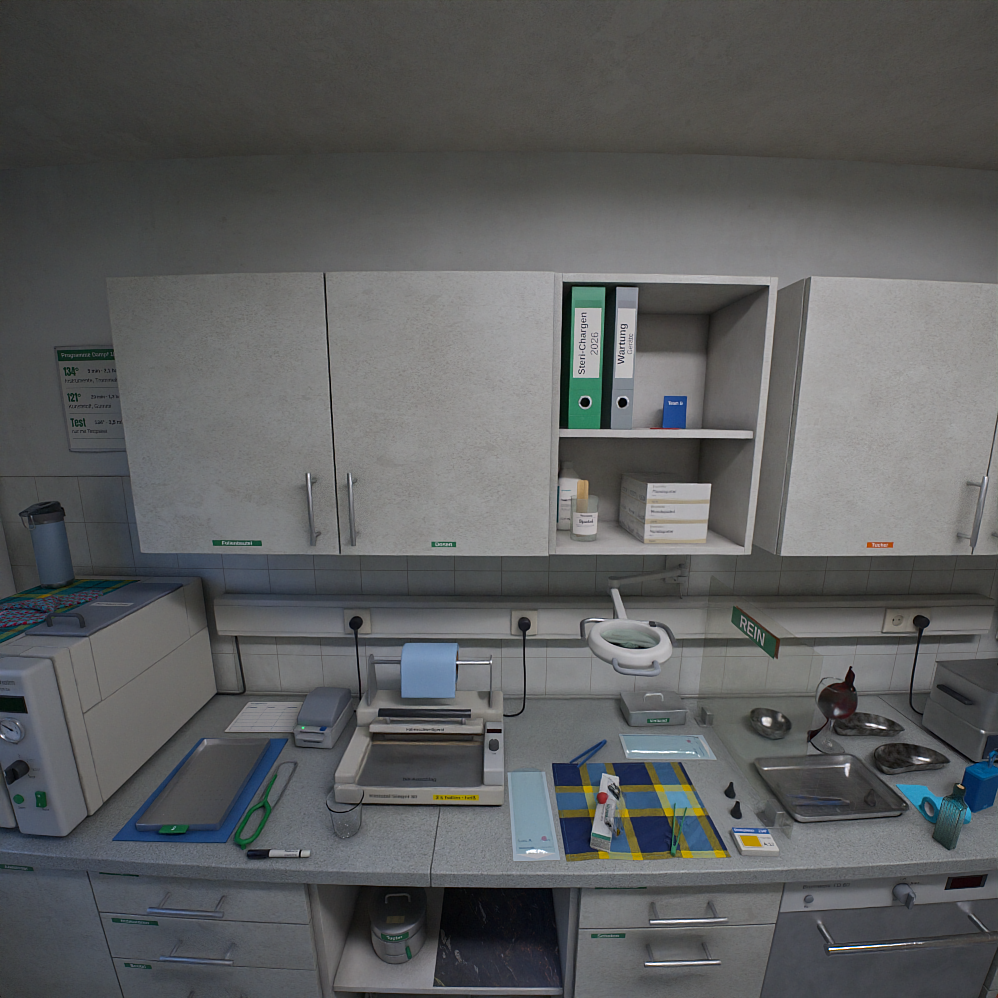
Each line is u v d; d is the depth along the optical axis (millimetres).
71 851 916
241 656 1478
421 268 1266
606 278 970
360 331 973
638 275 968
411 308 964
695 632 1393
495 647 1467
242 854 931
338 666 1483
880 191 1219
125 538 1405
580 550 1083
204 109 1017
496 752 1105
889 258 1252
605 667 1479
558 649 1468
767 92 959
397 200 1233
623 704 1408
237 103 1001
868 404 996
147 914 957
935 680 1270
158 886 942
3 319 1292
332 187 1227
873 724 1331
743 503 1086
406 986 1036
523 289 956
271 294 959
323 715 1261
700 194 1226
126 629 1106
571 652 1470
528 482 1033
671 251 1255
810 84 928
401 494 1039
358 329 973
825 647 1465
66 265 1264
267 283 955
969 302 954
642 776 1157
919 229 1237
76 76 890
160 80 918
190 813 1022
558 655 1472
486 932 1159
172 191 1228
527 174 1220
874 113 1007
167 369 989
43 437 1357
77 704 964
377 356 983
